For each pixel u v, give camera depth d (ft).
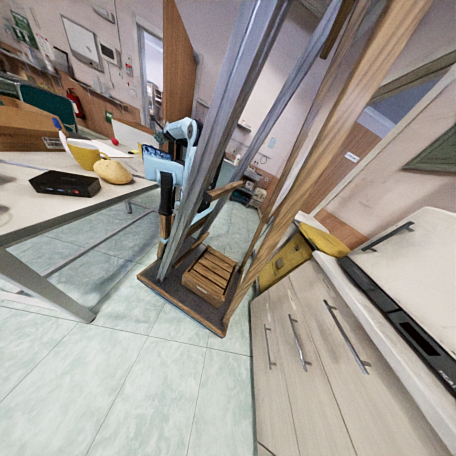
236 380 2.161
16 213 0.902
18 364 1.535
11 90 3.893
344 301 1.255
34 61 6.391
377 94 3.528
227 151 8.665
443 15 2.536
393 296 1.082
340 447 0.945
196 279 2.351
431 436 0.668
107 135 8.800
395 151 2.472
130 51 6.306
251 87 0.647
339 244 2.391
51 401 1.443
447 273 0.886
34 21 6.015
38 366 1.574
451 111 1.948
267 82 6.476
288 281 2.105
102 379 1.677
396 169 2.350
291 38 5.582
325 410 1.098
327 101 5.815
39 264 2.338
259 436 1.594
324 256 1.677
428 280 0.948
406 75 2.802
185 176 1.873
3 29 6.290
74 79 6.776
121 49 6.296
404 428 0.744
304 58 1.245
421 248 1.033
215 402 1.892
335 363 1.148
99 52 6.391
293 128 7.522
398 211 2.111
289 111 7.074
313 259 1.788
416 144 2.205
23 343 1.656
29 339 1.696
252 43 0.503
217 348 2.397
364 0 1.004
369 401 0.896
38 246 2.549
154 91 12.496
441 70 2.422
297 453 1.173
